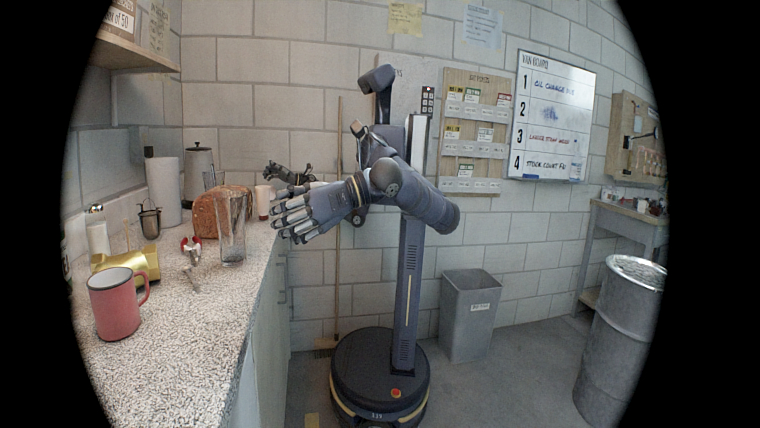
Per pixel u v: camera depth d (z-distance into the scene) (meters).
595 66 1.865
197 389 0.340
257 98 1.453
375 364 1.356
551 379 1.616
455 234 1.874
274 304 1.004
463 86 1.666
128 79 0.895
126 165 0.917
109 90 0.786
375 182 0.563
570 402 1.435
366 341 1.510
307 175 1.456
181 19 1.289
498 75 1.713
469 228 1.889
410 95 1.521
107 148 0.799
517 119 1.786
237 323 0.480
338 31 1.471
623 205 1.894
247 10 1.352
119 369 0.341
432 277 1.903
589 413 1.284
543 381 1.606
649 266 1.295
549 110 1.828
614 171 1.948
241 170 1.510
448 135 1.681
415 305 1.234
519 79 1.733
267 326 0.828
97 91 0.718
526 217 1.977
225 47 1.366
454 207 0.776
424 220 0.703
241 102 1.440
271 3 1.371
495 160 1.813
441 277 1.921
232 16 1.342
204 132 1.427
